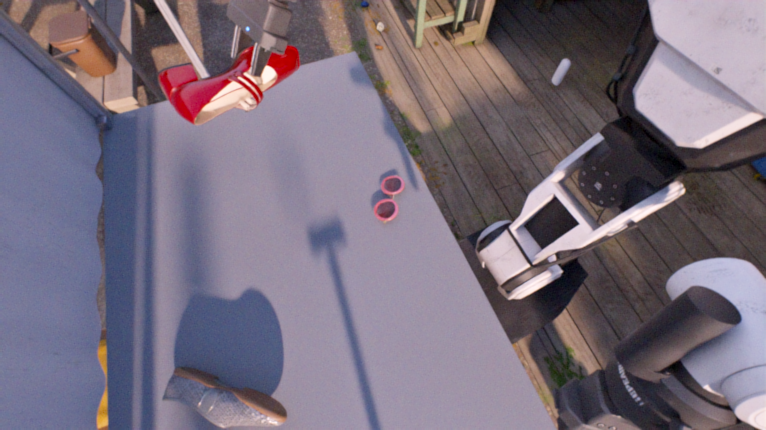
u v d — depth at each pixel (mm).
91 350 659
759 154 389
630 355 285
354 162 882
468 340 681
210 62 2125
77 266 688
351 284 734
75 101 867
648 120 462
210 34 2250
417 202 827
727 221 1607
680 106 409
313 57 2144
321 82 1017
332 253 767
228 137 922
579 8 2368
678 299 249
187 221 805
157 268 752
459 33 2101
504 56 2149
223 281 738
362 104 976
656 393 286
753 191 1682
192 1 2419
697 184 1703
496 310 1252
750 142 377
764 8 302
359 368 658
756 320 236
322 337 684
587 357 1336
